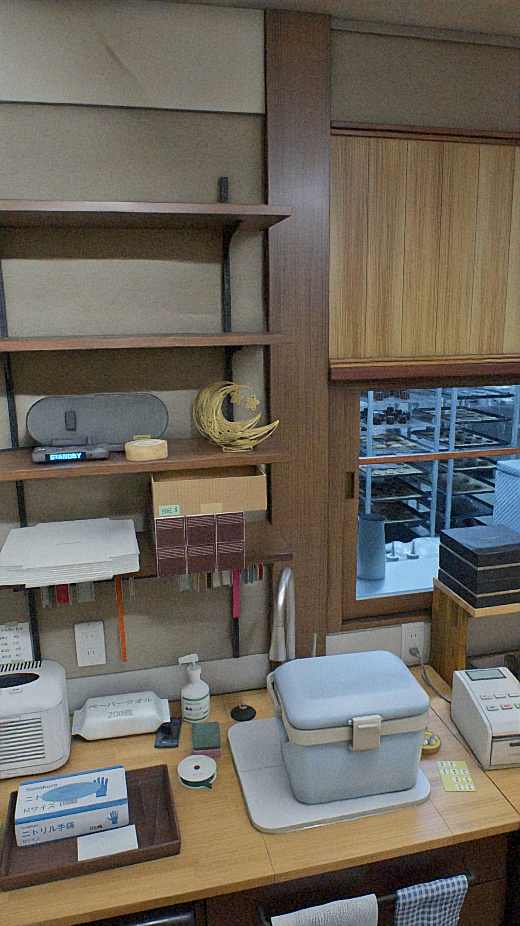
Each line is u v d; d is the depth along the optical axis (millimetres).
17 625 1554
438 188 1545
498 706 1440
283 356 1533
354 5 1350
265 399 1575
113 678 1639
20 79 1290
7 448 1460
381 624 1795
